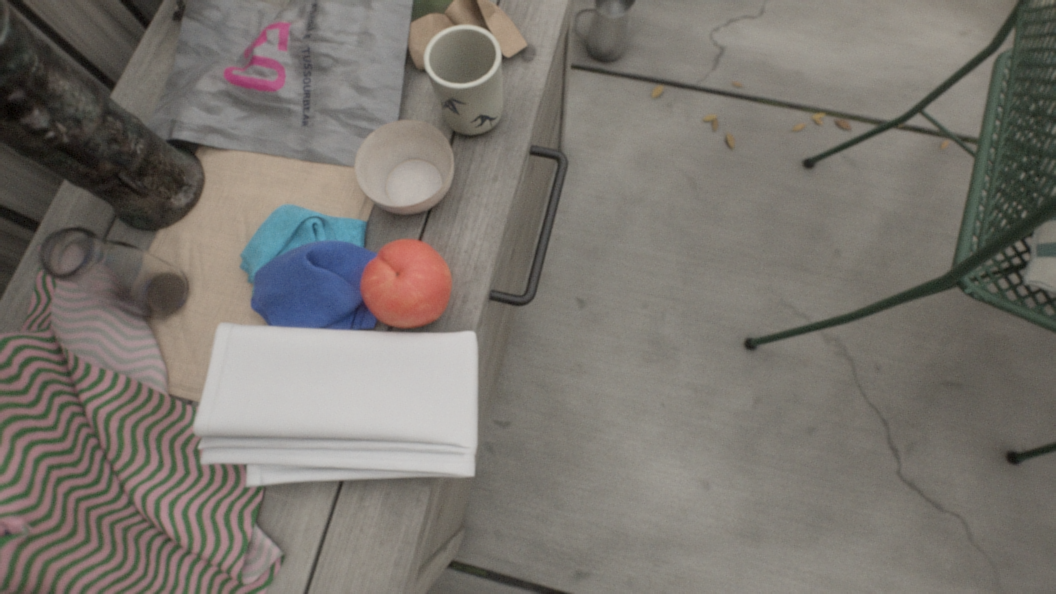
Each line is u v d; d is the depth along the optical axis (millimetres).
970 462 968
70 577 366
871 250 1099
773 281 1088
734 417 1011
